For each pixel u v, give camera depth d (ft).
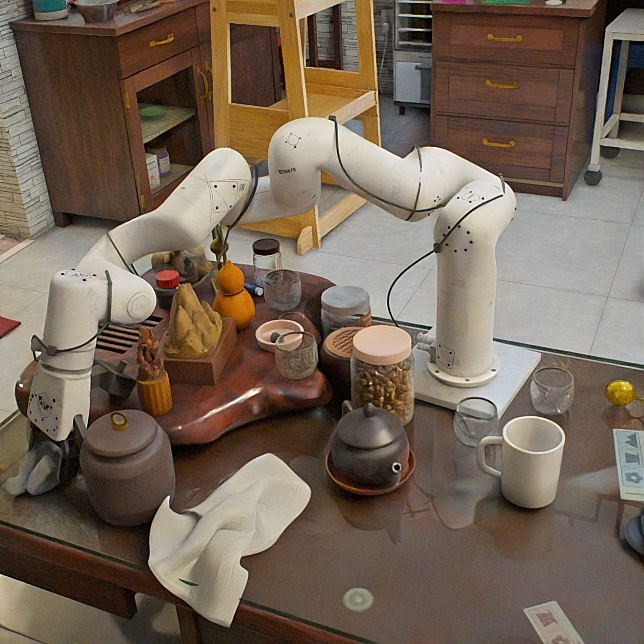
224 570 3.636
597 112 11.503
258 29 12.704
